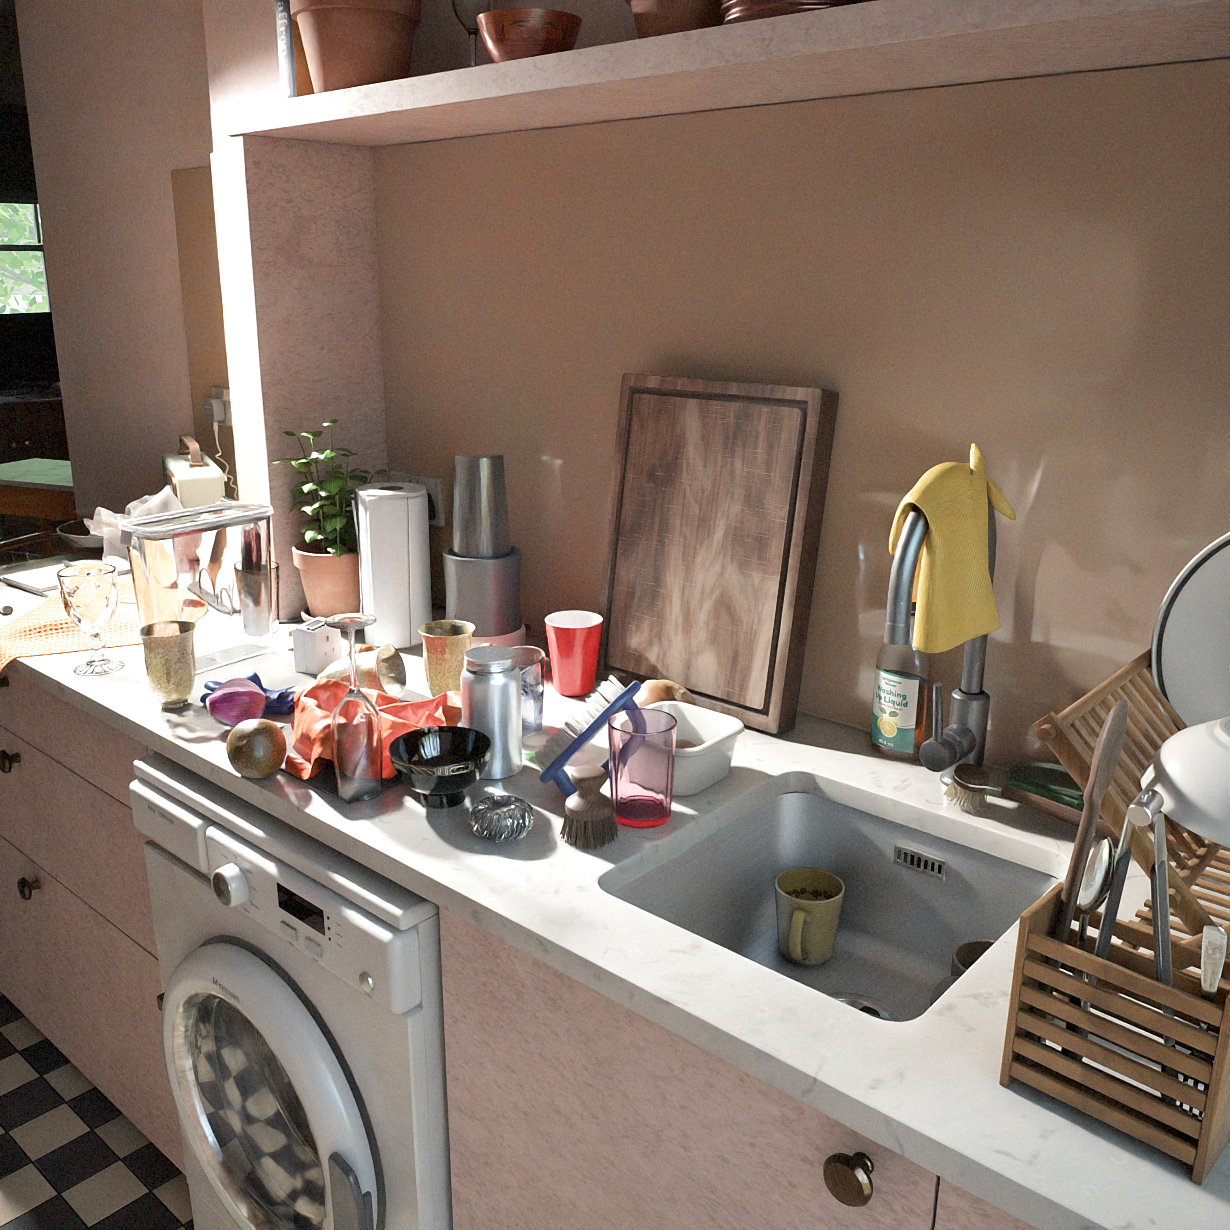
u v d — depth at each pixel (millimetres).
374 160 2002
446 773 1287
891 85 1324
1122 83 1190
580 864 1209
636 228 1653
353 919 1250
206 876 1530
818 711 1617
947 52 1125
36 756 1935
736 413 1543
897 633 1183
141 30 2504
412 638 1903
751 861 1424
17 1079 2198
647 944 1065
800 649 1537
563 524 1878
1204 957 748
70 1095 2157
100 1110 2119
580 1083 1123
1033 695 1398
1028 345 1314
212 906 1510
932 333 1388
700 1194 1039
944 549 1176
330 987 1342
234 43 2054
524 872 1192
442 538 2093
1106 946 807
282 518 2006
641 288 1669
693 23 1371
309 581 1962
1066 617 1350
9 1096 2152
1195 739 900
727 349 1592
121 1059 1970
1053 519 1337
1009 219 1298
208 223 2474
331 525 1936
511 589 1821
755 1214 996
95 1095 2158
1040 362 1309
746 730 1568
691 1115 1025
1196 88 1146
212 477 2387
